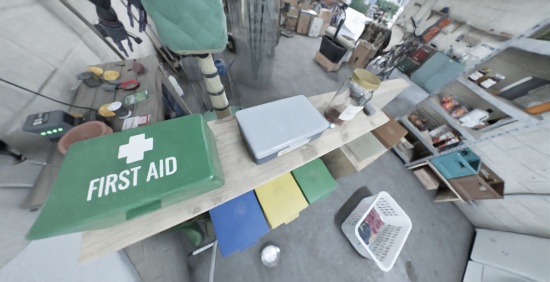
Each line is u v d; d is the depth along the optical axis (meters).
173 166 0.172
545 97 0.829
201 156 0.188
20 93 0.346
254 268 0.875
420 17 2.978
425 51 3.046
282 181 0.766
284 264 0.919
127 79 0.584
